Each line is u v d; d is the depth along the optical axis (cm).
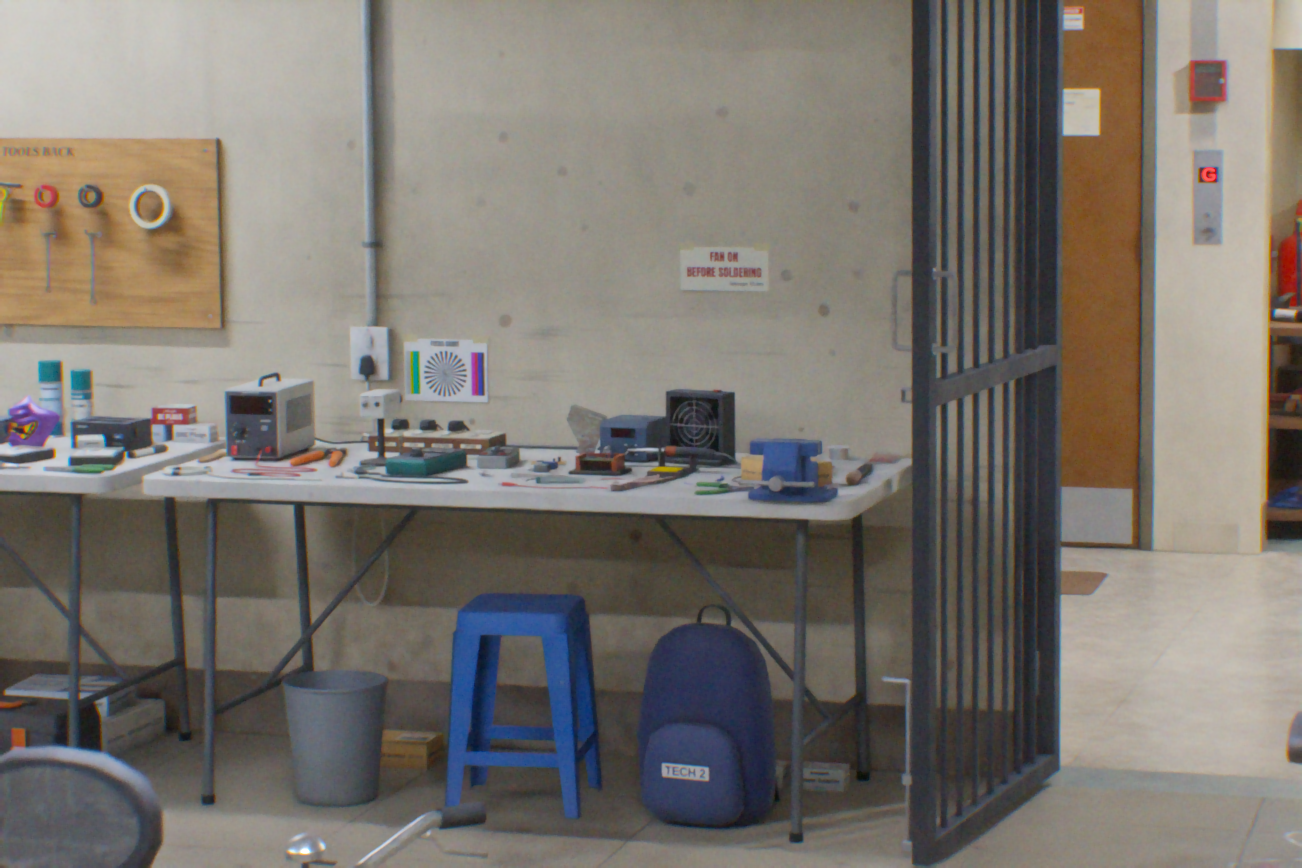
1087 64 1081.7
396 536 765.4
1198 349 1082.1
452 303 797.5
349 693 744.6
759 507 702.6
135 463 767.1
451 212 794.9
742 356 778.0
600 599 795.5
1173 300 1082.6
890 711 777.8
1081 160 1085.9
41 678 823.9
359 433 808.6
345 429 809.5
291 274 808.8
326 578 815.7
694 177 776.2
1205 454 1085.5
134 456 775.6
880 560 774.1
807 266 770.8
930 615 674.7
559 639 734.1
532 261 790.4
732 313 777.5
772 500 698.7
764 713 723.7
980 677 770.5
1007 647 728.7
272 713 824.3
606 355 787.8
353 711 745.9
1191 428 1085.9
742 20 768.4
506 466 751.3
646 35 775.5
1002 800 725.4
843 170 765.6
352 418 808.7
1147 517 1092.4
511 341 794.3
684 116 775.2
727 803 721.0
